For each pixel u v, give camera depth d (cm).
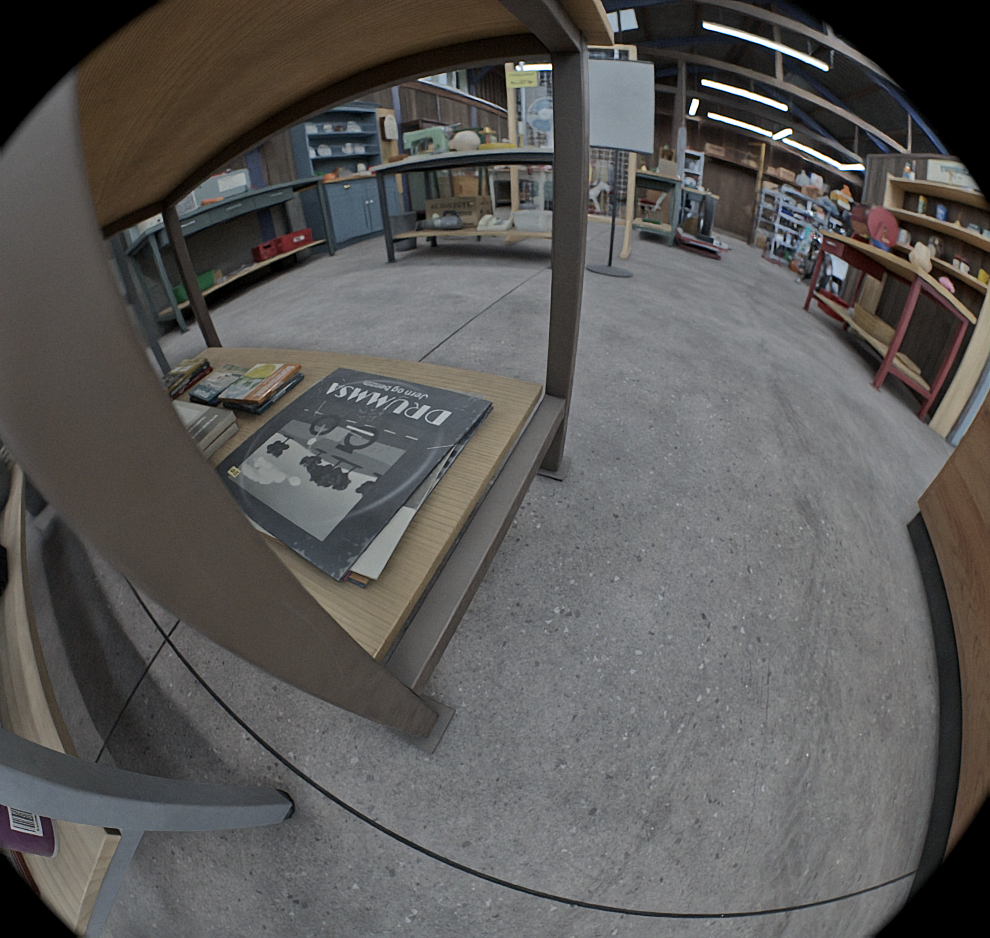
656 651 45.6
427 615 33.8
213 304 239.6
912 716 22.7
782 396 90.5
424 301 144.9
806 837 19.4
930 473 63.4
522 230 186.4
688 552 56.1
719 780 31.0
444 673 46.2
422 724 35.1
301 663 13.5
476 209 195.3
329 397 53.3
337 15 8.7
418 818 32.6
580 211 33.9
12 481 41.2
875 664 33.6
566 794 34.0
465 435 47.1
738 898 16.9
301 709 42.1
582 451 74.0
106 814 8.2
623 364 99.3
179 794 16.7
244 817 22.9
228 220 199.9
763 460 70.4
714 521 59.9
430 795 34.8
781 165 469.0
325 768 36.6
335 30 11.3
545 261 196.7
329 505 38.1
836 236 114.8
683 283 178.6
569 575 55.4
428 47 19.4
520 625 50.5
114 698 37.5
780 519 58.6
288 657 12.6
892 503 57.2
